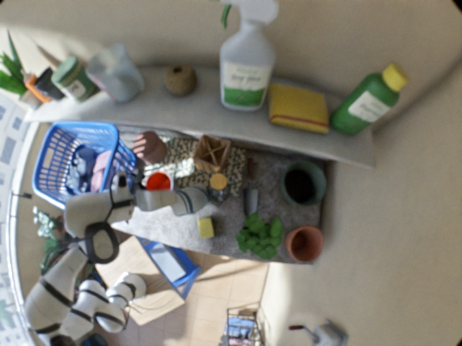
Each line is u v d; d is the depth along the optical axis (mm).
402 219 309
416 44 128
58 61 324
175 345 1250
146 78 389
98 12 201
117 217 355
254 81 271
